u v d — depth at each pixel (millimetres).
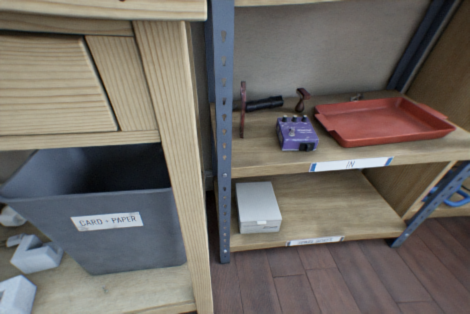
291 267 929
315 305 838
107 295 670
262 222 851
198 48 783
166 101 263
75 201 474
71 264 735
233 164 622
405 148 678
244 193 952
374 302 855
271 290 867
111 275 708
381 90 952
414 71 950
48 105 254
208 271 546
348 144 662
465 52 797
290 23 774
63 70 235
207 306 676
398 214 1071
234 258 950
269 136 720
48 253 692
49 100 251
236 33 770
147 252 644
